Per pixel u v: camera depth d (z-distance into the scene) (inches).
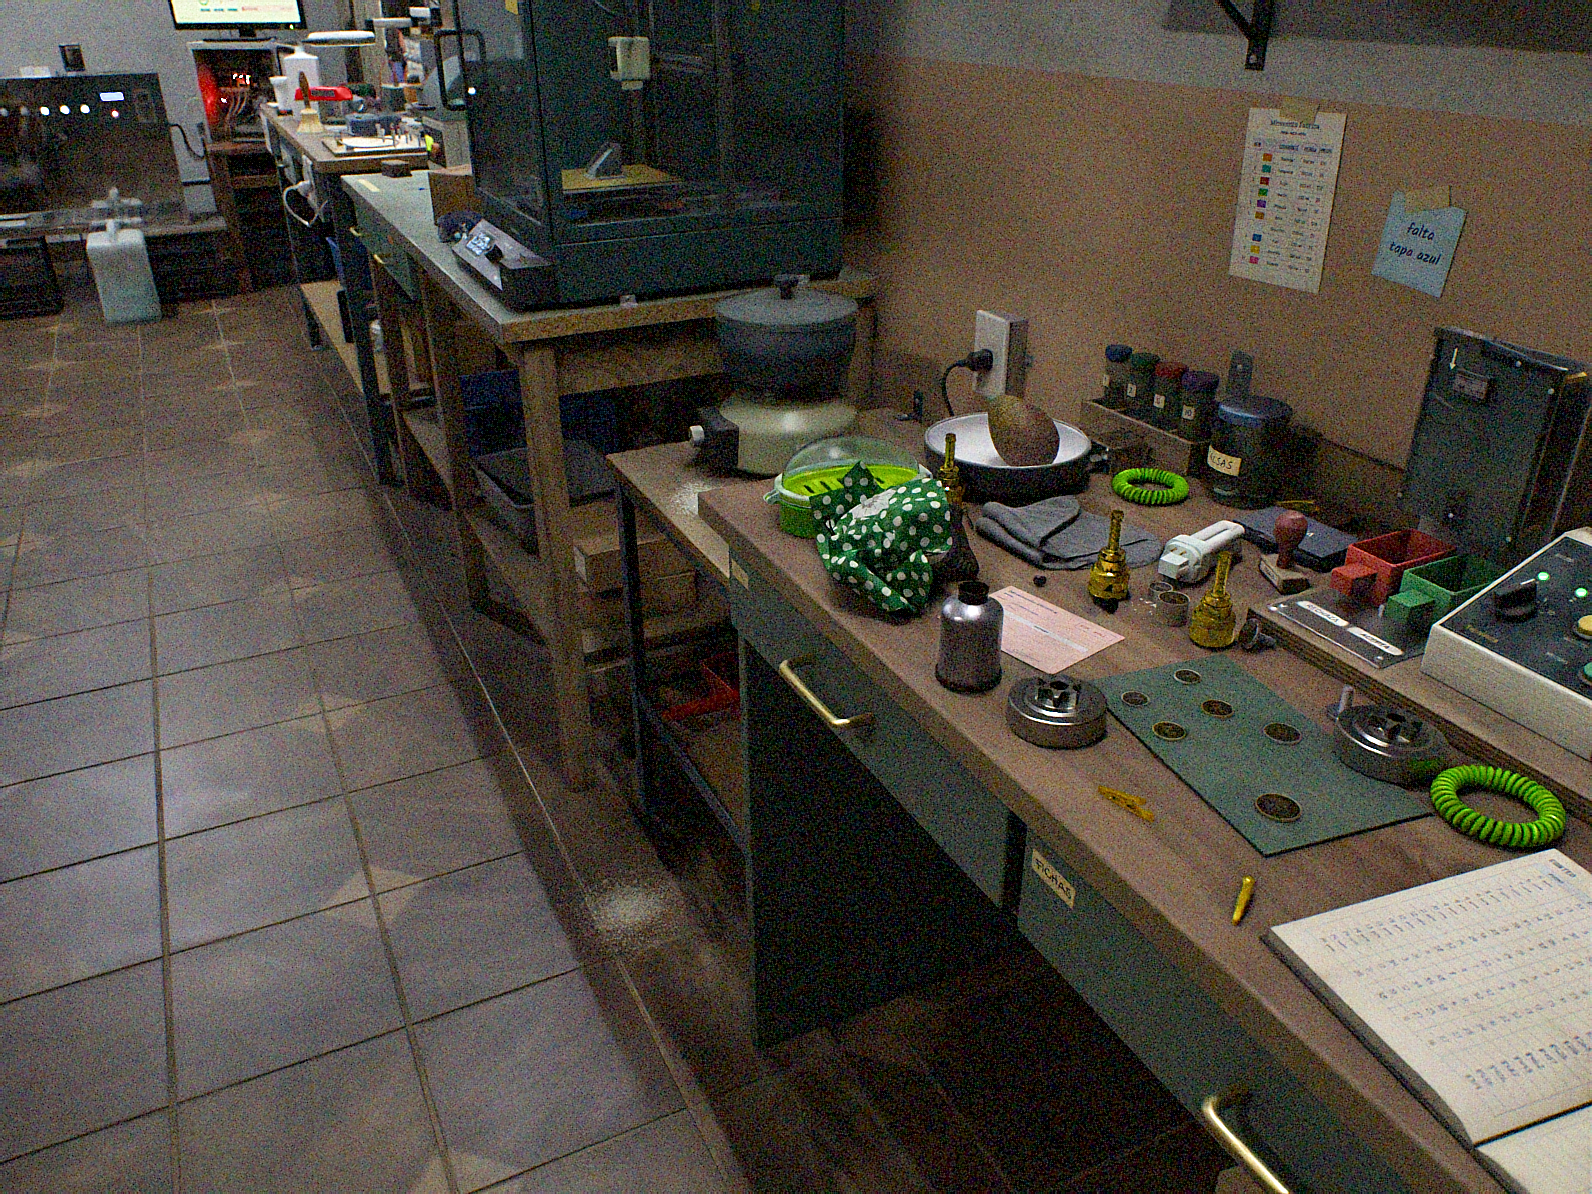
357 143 124.05
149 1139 58.06
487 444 106.54
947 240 69.40
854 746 41.83
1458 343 35.45
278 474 135.17
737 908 72.03
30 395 161.46
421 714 91.15
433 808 80.89
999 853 34.36
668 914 71.61
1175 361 54.97
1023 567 42.47
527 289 67.69
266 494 130.06
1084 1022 64.03
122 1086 60.85
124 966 68.22
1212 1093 26.45
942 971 66.36
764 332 62.73
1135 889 27.71
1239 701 34.40
